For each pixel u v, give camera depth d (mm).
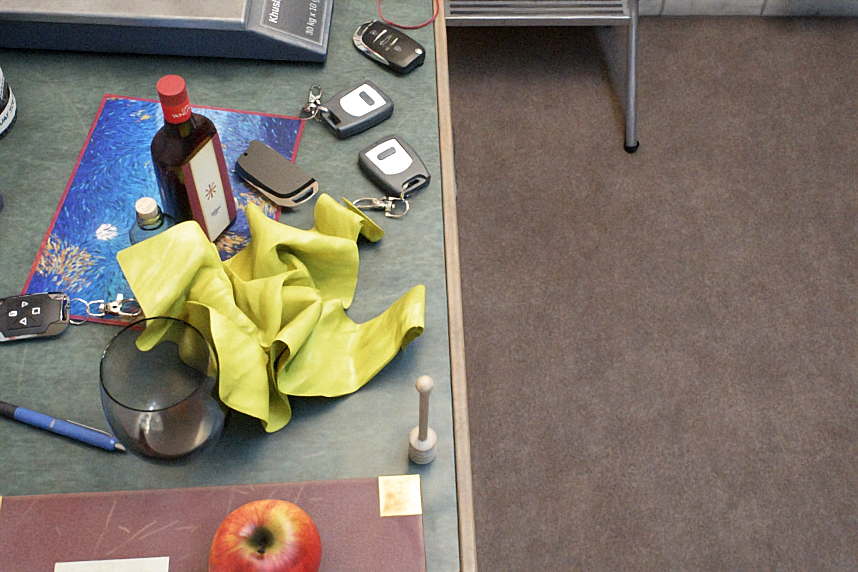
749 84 2265
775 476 1766
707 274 1989
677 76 2273
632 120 2119
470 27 2341
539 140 2163
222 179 853
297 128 974
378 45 1020
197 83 1005
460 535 766
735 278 1986
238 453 797
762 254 2018
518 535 1700
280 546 667
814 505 1740
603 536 1702
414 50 1014
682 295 1962
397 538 735
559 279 1975
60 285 874
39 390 822
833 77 2282
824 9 2370
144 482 782
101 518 738
